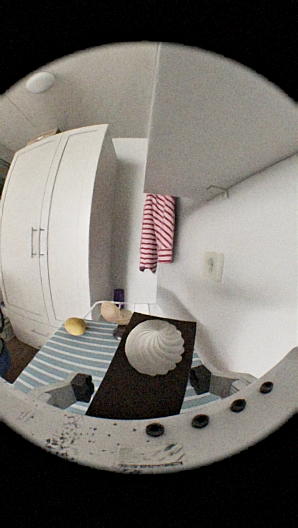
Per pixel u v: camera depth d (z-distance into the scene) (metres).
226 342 0.221
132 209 1.258
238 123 0.065
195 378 0.055
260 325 0.143
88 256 0.690
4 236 0.636
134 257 1.314
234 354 0.182
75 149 0.604
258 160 0.112
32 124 0.498
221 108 0.054
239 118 0.057
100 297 0.943
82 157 0.617
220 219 0.297
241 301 0.206
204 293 0.369
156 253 0.629
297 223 0.088
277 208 0.122
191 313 0.445
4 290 0.675
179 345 0.059
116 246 1.293
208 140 0.114
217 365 0.221
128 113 0.739
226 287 0.264
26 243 0.659
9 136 0.444
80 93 0.366
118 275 1.327
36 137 0.586
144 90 0.441
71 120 0.692
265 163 0.110
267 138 0.062
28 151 0.557
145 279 1.344
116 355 0.069
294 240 0.097
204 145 0.127
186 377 0.052
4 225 0.625
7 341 0.658
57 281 0.699
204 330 0.331
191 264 0.491
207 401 0.097
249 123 0.056
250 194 0.180
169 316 0.751
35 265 0.672
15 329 0.720
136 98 0.540
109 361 0.192
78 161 0.619
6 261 0.659
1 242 0.638
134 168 1.205
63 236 0.672
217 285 0.304
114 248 1.294
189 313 0.463
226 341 0.222
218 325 0.269
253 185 0.166
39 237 0.615
